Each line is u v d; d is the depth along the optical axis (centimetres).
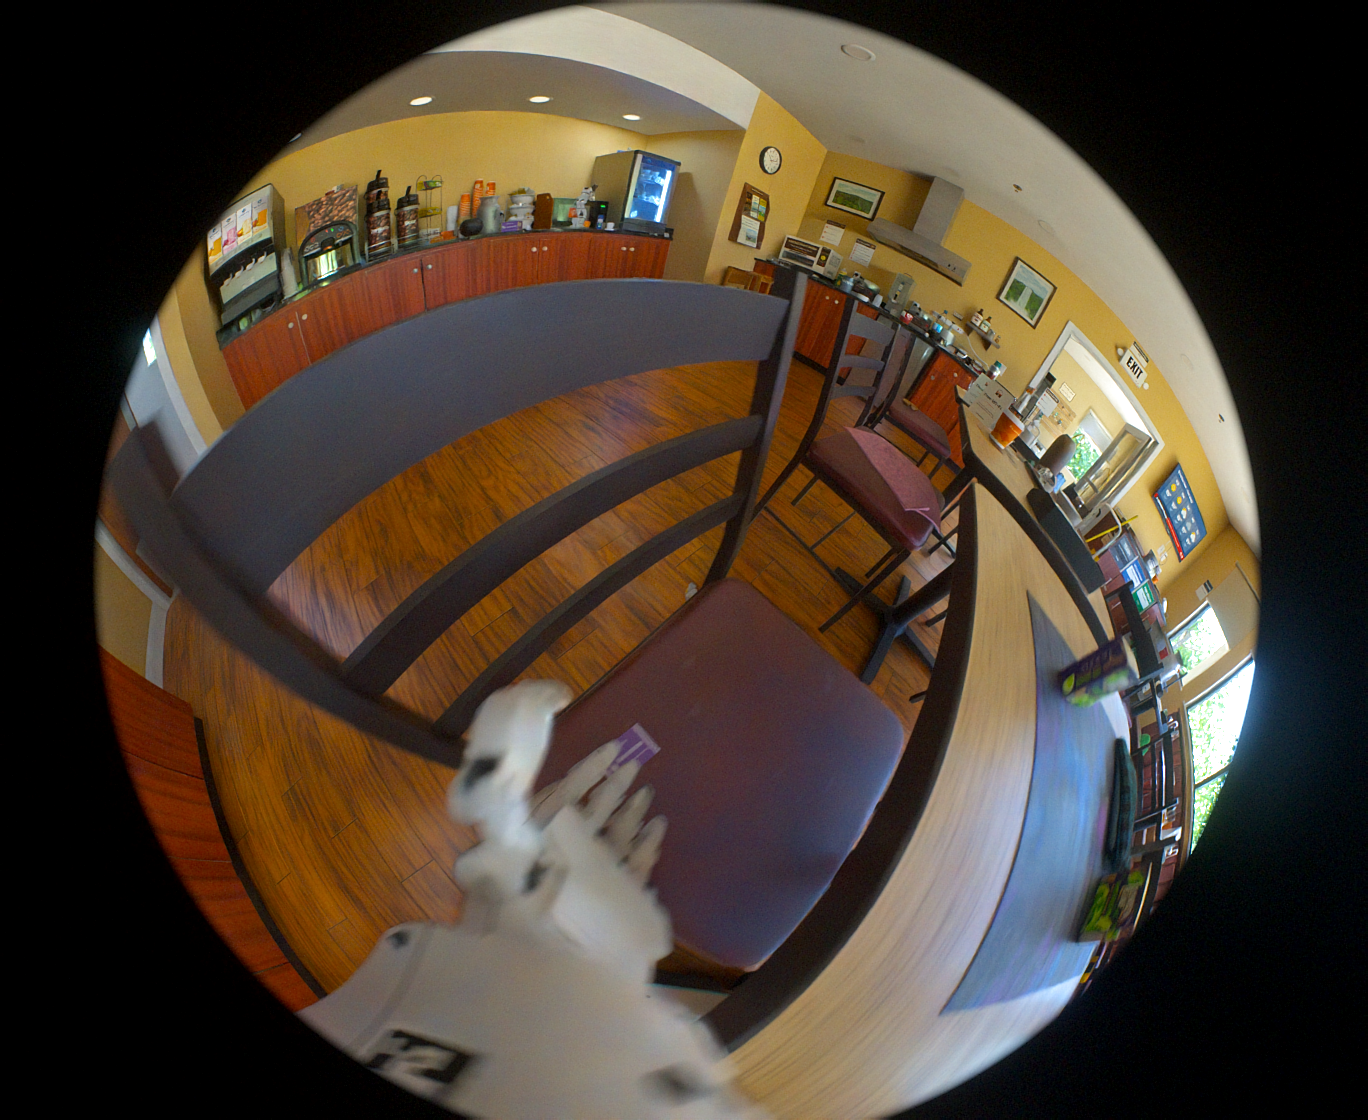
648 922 7.7
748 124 74.9
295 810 32.4
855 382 243.9
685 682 36.2
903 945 5.1
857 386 74.9
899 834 8.4
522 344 10.7
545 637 23.6
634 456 21.0
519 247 128.0
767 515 126.6
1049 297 80.8
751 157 108.0
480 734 7.7
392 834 43.8
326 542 78.7
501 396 11.9
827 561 120.0
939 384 188.0
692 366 200.3
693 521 31.2
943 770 9.7
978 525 22.3
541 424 132.9
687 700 35.1
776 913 22.3
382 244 67.6
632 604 94.0
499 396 11.8
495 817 6.1
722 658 38.7
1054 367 220.0
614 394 157.9
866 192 130.3
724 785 30.8
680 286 13.7
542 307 10.0
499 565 16.7
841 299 199.0
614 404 151.8
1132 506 99.0
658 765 30.7
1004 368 163.1
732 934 20.5
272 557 5.8
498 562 16.5
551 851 7.4
